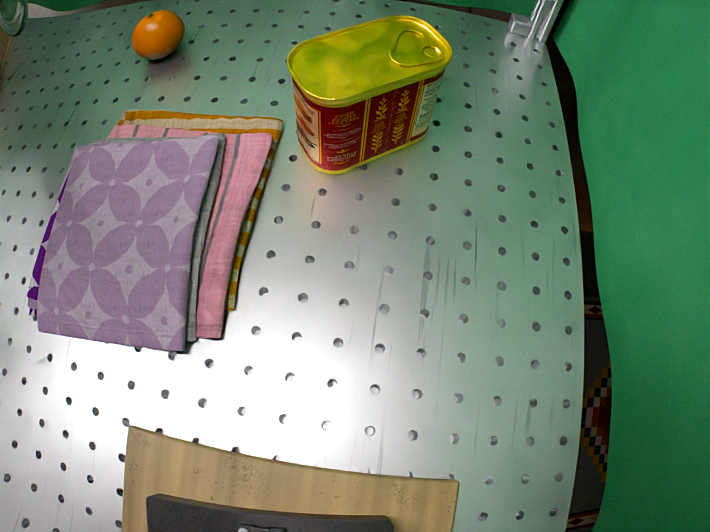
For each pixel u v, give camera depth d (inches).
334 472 9.25
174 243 10.32
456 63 14.34
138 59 14.00
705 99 6.50
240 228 10.96
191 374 10.20
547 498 9.43
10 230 11.25
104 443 9.32
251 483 9.02
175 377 10.15
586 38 13.08
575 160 50.74
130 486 8.66
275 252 11.46
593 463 37.42
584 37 13.22
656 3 7.69
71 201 11.12
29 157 12.32
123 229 10.74
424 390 10.39
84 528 8.30
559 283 11.56
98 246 10.54
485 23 15.54
